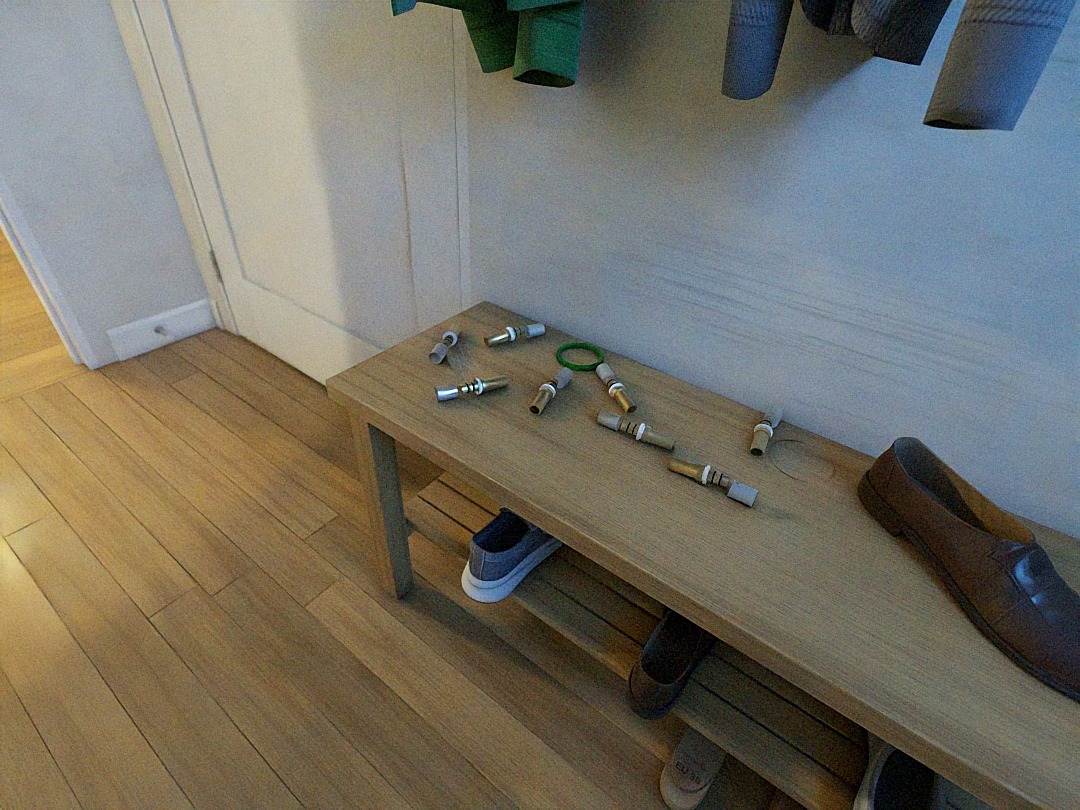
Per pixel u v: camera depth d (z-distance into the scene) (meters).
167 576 0.946
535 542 0.779
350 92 0.886
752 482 0.573
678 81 0.572
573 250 0.750
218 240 1.398
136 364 1.457
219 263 1.457
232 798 0.694
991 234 0.478
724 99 0.554
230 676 0.816
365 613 0.911
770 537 0.514
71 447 1.189
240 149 1.159
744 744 0.624
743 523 0.526
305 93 0.953
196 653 0.841
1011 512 0.560
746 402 0.697
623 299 0.738
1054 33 0.294
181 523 1.040
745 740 0.627
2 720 0.751
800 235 0.570
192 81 1.150
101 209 1.308
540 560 0.804
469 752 0.752
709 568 0.481
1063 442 0.515
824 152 0.524
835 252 0.558
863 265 0.548
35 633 0.852
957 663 0.422
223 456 1.193
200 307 1.580
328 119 0.948
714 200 0.606
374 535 0.858
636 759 0.757
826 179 0.533
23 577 0.929
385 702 0.799
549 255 0.779
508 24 0.597
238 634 0.869
